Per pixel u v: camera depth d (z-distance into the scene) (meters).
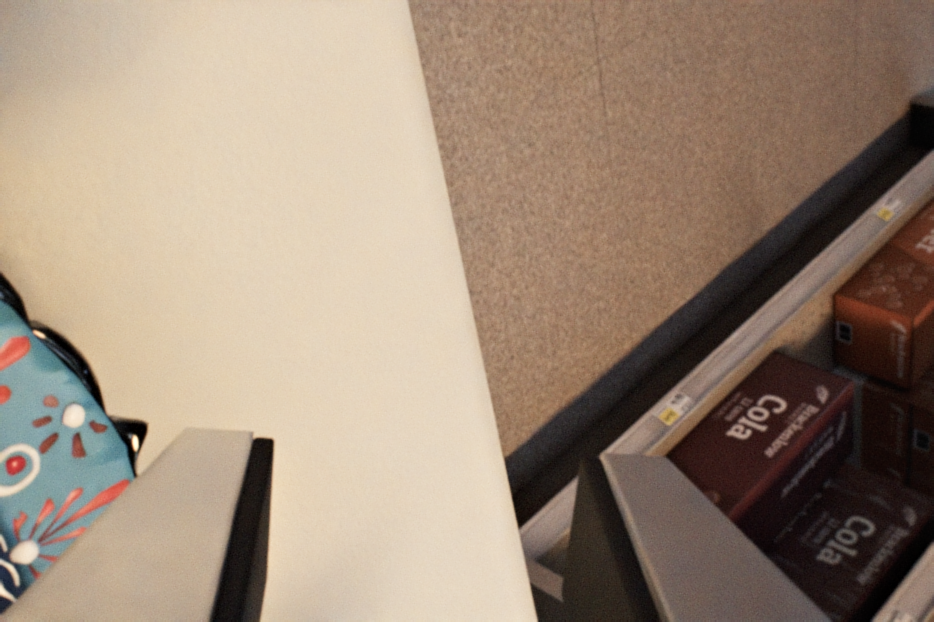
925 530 1.577
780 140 1.814
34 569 0.159
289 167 0.200
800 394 1.583
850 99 1.939
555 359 1.560
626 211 1.577
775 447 1.511
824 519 1.601
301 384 0.216
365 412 0.231
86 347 0.182
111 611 0.083
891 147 2.103
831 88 1.882
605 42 1.441
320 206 0.207
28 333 0.147
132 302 0.185
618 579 0.097
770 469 1.482
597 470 0.113
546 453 1.609
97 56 0.169
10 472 0.152
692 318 1.782
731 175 1.741
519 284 1.459
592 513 0.109
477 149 1.333
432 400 0.244
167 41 0.176
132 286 0.184
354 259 0.216
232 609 0.086
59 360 0.151
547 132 1.412
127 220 0.180
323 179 0.206
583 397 1.633
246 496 0.102
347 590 0.242
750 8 1.647
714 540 0.101
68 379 0.153
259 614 0.109
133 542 0.092
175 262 0.189
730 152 1.721
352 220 0.213
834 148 1.949
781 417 1.553
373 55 0.206
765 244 1.877
